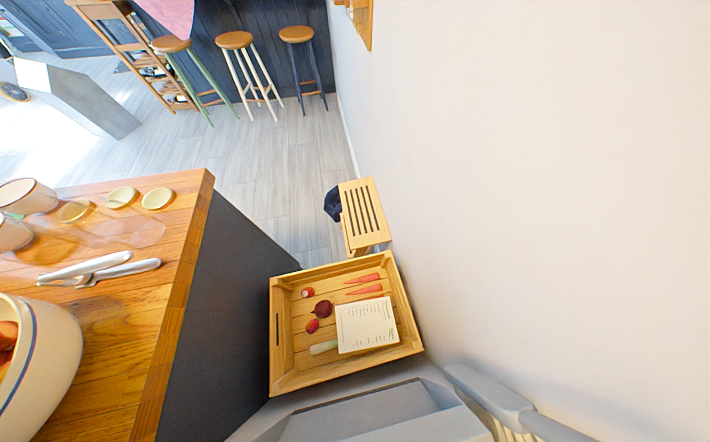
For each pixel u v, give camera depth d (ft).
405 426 0.540
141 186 1.459
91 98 5.459
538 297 0.660
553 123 0.526
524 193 0.644
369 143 3.031
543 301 0.645
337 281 2.596
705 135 0.317
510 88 0.628
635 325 0.438
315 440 0.765
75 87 5.161
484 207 0.836
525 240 0.671
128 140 6.216
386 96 1.843
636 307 0.431
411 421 0.553
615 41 0.393
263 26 5.670
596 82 0.431
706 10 0.298
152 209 1.326
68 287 1.091
